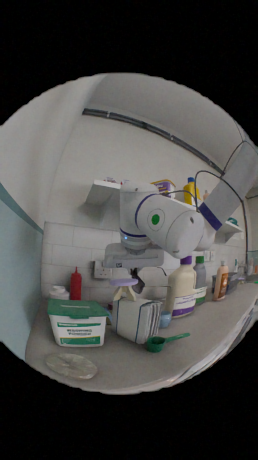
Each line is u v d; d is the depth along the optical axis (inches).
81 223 28.84
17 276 10.79
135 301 15.27
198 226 9.68
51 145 15.77
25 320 10.49
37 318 15.16
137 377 6.03
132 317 14.21
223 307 19.94
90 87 15.56
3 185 6.18
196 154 46.56
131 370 7.39
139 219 12.35
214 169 53.08
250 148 5.85
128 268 19.45
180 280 21.36
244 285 31.14
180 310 20.60
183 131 44.85
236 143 34.23
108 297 28.54
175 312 20.49
